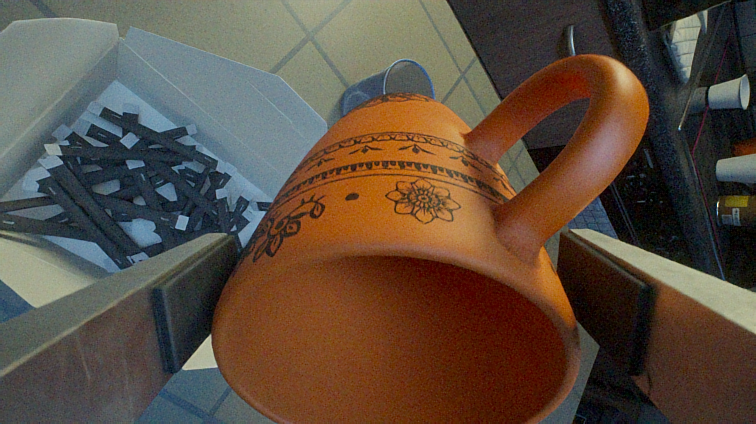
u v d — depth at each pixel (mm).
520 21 774
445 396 116
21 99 234
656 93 726
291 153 333
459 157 90
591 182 64
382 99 131
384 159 84
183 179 351
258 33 420
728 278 1070
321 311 132
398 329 138
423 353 129
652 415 2050
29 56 219
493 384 108
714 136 941
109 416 58
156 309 69
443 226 66
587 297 82
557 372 85
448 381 119
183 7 376
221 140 362
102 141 334
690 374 56
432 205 70
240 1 408
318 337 126
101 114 308
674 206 895
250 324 100
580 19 712
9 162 270
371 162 83
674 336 59
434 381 121
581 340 892
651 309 65
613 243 83
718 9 953
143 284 66
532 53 813
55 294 232
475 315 127
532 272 68
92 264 331
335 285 142
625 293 68
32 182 285
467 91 630
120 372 60
